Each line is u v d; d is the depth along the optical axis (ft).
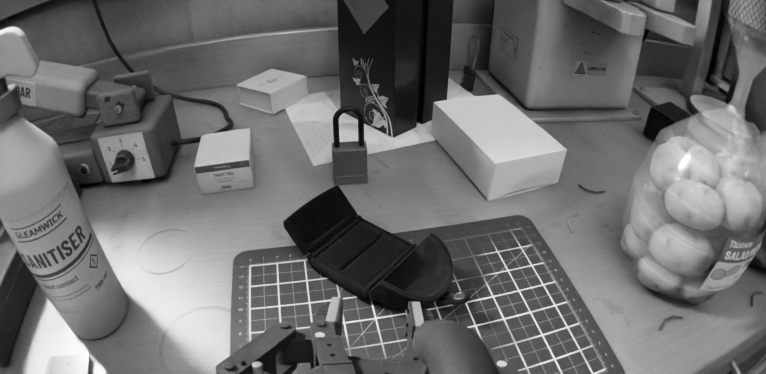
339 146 1.534
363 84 1.873
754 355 2.113
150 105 1.601
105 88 1.456
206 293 1.162
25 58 0.632
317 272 1.233
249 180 1.558
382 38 1.662
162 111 1.580
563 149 1.510
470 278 1.211
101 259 0.962
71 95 1.354
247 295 1.152
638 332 1.010
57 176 0.778
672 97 2.387
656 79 2.751
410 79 1.781
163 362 0.953
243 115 2.082
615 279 1.186
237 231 1.386
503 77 2.269
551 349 0.992
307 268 1.245
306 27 2.411
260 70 2.387
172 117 1.700
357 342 1.036
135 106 1.433
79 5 1.992
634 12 1.332
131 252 1.280
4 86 0.632
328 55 2.406
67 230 0.817
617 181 1.623
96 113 2.199
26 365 0.842
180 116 2.102
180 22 2.236
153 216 1.438
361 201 1.522
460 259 1.275
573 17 1.781
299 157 1.757
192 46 2.219
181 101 2.262
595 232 1.371
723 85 2.792
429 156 1.763
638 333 1.007
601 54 1.915
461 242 1.335
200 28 2.287
